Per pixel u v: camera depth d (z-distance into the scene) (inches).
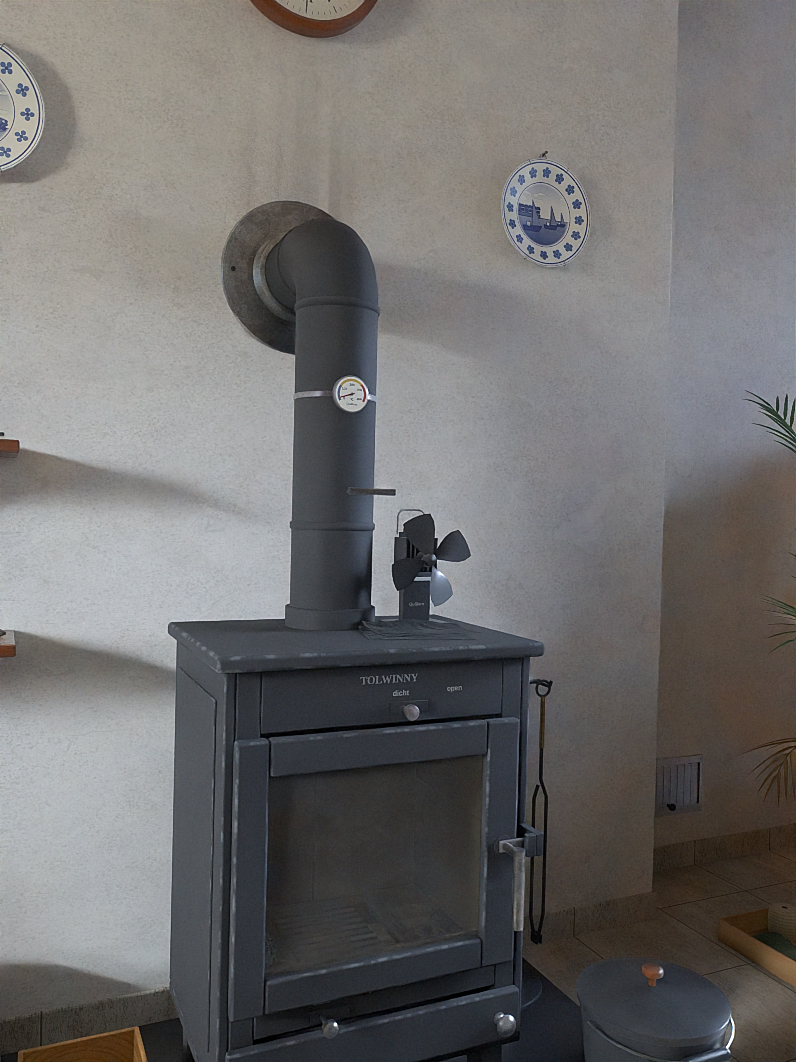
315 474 60.85
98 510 66.56
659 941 84.70
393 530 76.67
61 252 65.04
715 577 104.43
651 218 87.41
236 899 49.12
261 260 70.05
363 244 63.34
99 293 66.21
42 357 64.68
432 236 77.53
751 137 105.06
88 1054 60.88
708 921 89.16
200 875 53.90
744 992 75.93
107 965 67.65
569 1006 72.67
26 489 64.46
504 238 80.54
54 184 64.73
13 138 62.93
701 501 103.25
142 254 67.42
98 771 67.03
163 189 67.95
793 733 110.36
